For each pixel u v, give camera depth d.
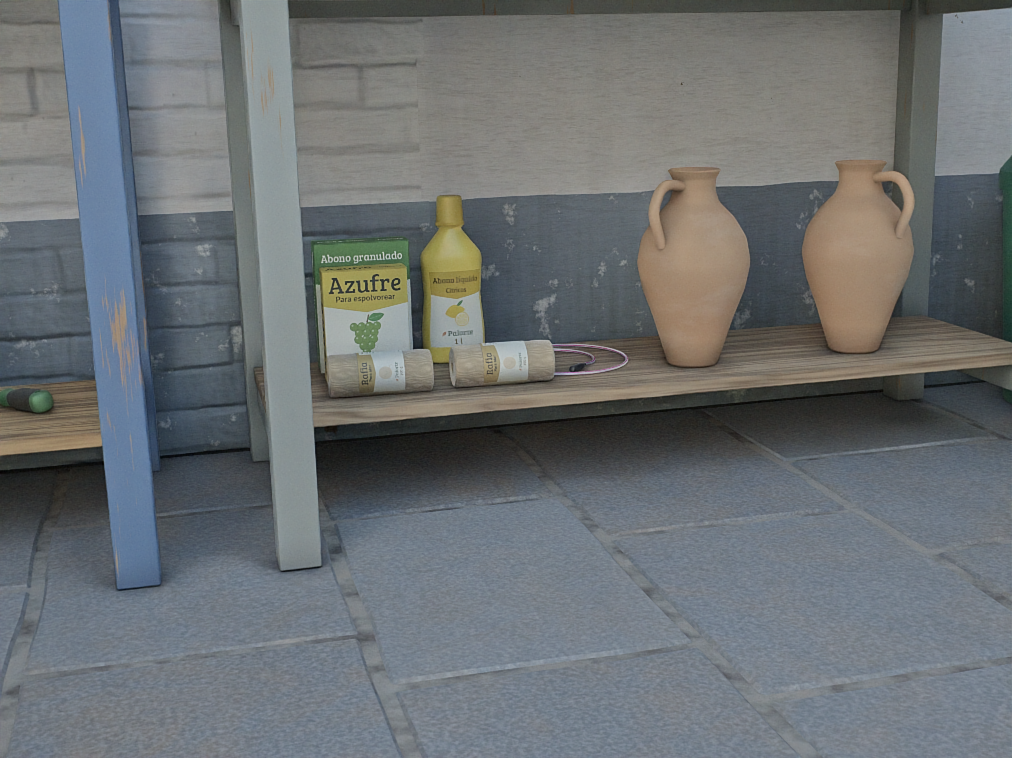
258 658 1.448
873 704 1.314
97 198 1.536
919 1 2.302
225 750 1.252
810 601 1.567
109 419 1.597
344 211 2.214
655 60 2.294
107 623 1.554
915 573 1.645
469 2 2.118
